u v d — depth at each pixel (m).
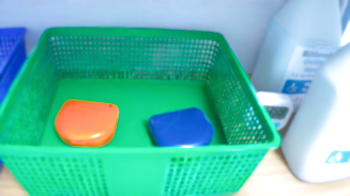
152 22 0.489
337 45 0.399
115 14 0.468
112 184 0.276
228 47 0.414
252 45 0.551
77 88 0.463
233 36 0.531
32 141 0.325
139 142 0.384
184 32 0.445
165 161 0.255
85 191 0.286
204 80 0.530
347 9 0.468
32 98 0.337
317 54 0.399
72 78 0.464
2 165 0.311
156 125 0.375
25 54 0.410
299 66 0.408
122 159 0.245
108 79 0.476
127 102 0.449
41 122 0.366
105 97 0.453
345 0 0.390
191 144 0.355
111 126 0.365
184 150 0.243
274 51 0.422
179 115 0.396
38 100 0.356
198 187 0.301
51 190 0.278
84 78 0.468
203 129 0.379
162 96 0.472
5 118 0.256
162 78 0.490
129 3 0.460
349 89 0.268
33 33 0.463
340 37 0.396
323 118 0.303
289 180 0.357
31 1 0.425
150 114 0.433
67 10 0.448
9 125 0.264
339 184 0.355
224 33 0.524
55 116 0.402
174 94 0.481
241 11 0.499
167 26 0.498
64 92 0.450
